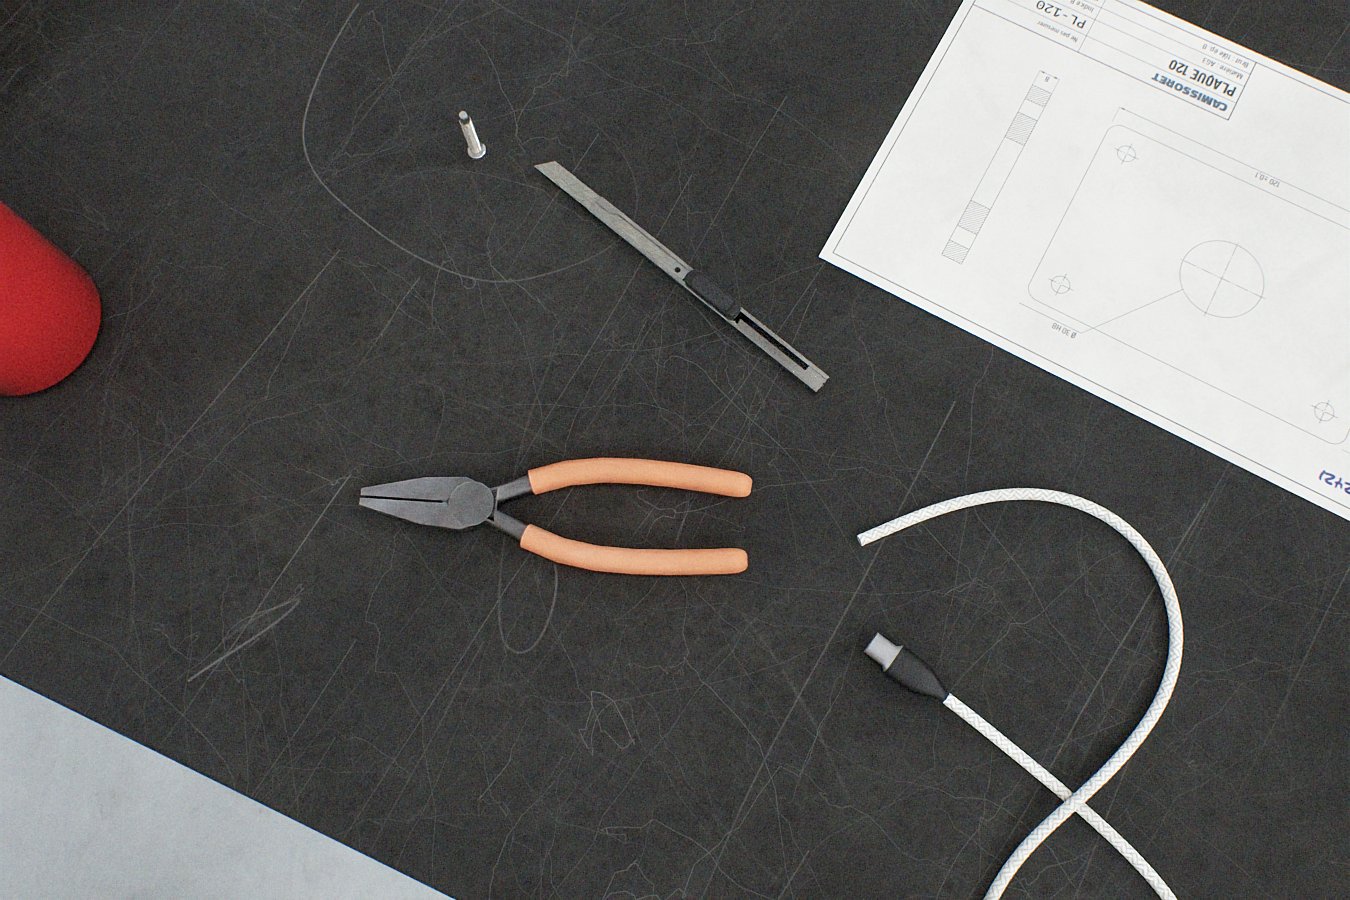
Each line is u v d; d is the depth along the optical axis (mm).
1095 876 469
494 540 510
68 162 564
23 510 517
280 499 517
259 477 520
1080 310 534
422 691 493
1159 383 524
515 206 554
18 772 1282
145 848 1258
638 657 495
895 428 521
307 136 566
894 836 474
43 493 519
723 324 536
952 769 481
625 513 512
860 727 486
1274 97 562
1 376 503
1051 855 471
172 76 576
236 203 557
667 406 525
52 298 496
